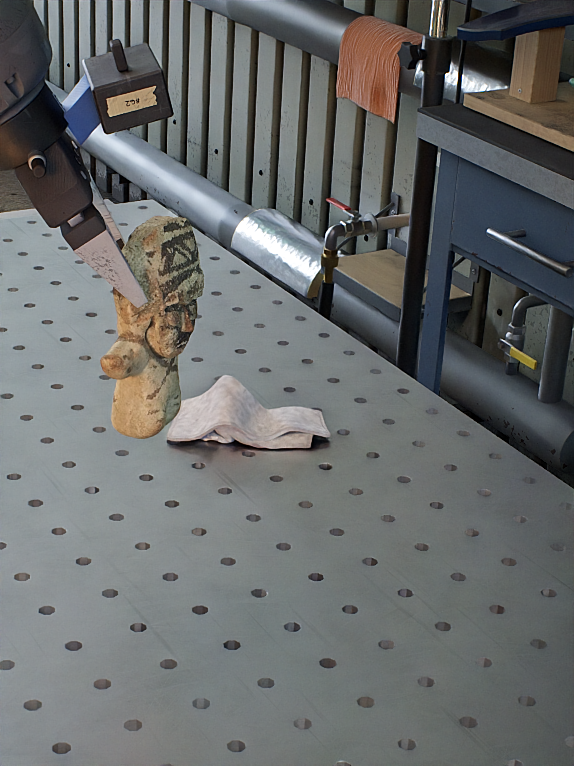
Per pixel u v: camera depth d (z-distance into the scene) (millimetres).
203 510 1247
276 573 1166
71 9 4325
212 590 1140
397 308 2827
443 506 1279
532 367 2561
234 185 3666
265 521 1237
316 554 1195
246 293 1687
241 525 1229
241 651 1071
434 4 2083
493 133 1848
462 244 1945
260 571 1167
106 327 1579
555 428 2522
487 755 982
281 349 1553
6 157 938
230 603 1125
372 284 2925
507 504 1285
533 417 2564
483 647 1092
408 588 1157
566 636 1111
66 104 958
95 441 1347
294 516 1247
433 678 1054
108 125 936
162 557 1178
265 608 1122
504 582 1173
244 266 1764
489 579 1175
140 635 1081
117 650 1064
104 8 4129
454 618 1124
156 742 975
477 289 2893
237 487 1285
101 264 960
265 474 1309
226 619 1106
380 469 1329
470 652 1085
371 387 1482
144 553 1182
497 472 1336
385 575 1172
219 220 3421
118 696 1016
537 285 1828
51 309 1615
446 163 1956
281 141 3431
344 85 2862
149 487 1277
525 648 1094
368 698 1032
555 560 1207
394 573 1176
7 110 918
